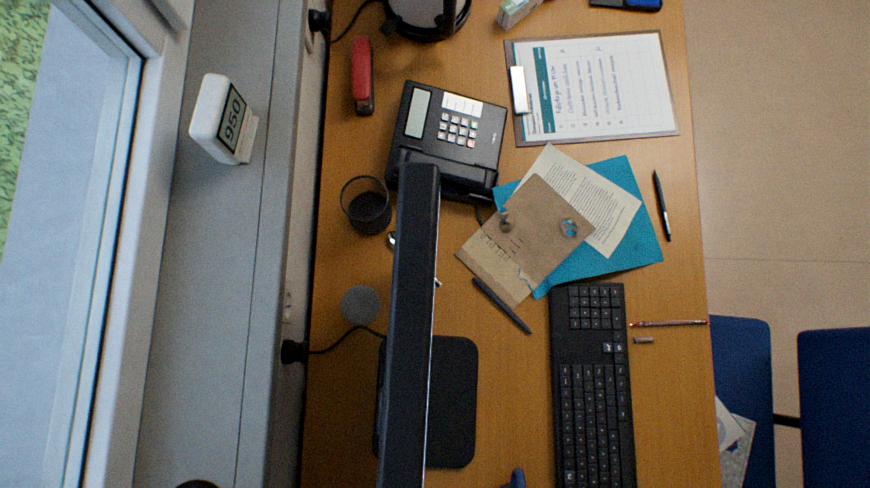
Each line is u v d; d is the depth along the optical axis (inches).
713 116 70.09
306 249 36.49
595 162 37.74
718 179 68.31
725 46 72.20
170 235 25.96
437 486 33.30
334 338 35.10
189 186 26.48
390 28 37.99
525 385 34.59
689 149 38.03
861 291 65.50
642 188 37.40
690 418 34.26
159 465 23.81
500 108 37.56
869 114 70.34
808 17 73.22
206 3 28.58
